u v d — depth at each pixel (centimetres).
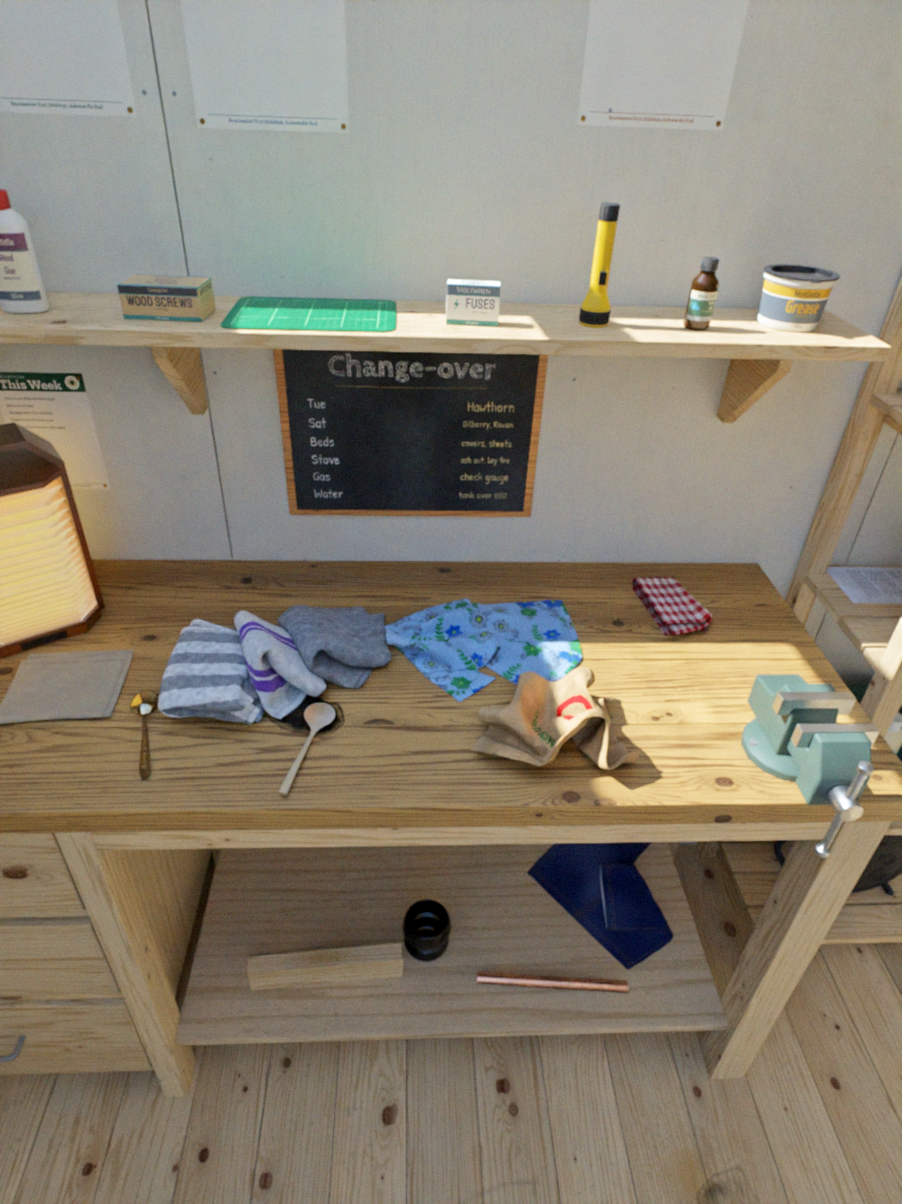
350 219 111.7
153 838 103.9
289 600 134.2
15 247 99.8
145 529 140.4
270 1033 141.7
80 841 102.8
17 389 124.2
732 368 125.5
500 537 144.7
